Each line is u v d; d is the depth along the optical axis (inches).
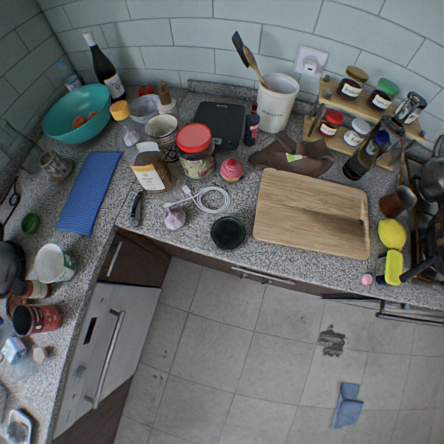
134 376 42.54
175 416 38.80
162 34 20.85
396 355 42.57
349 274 18.59
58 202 21.74
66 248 19.59
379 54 15.69
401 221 20.68
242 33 19.02
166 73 26.97
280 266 19.07
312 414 38.36
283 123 23.81
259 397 40.93
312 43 17.73
